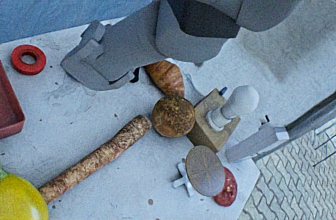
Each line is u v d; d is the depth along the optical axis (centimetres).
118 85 33.7
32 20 76.7
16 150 35.8
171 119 41.4
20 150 36.0
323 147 198.9
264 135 39.6
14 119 38.8
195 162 36.9
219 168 37.5
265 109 97.7
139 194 36.8
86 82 38.3
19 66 44.7
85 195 34.3
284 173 149.0
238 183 43.8
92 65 33.5
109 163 39.3
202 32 17.5
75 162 37.6
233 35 17.2
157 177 40.0
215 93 53.7
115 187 36.6
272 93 93.4
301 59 78.6
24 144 36.9
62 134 40.3
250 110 38.0
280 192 134.3
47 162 36.1
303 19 73.9
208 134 44.1
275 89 91.8
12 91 37.5
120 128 44.8
